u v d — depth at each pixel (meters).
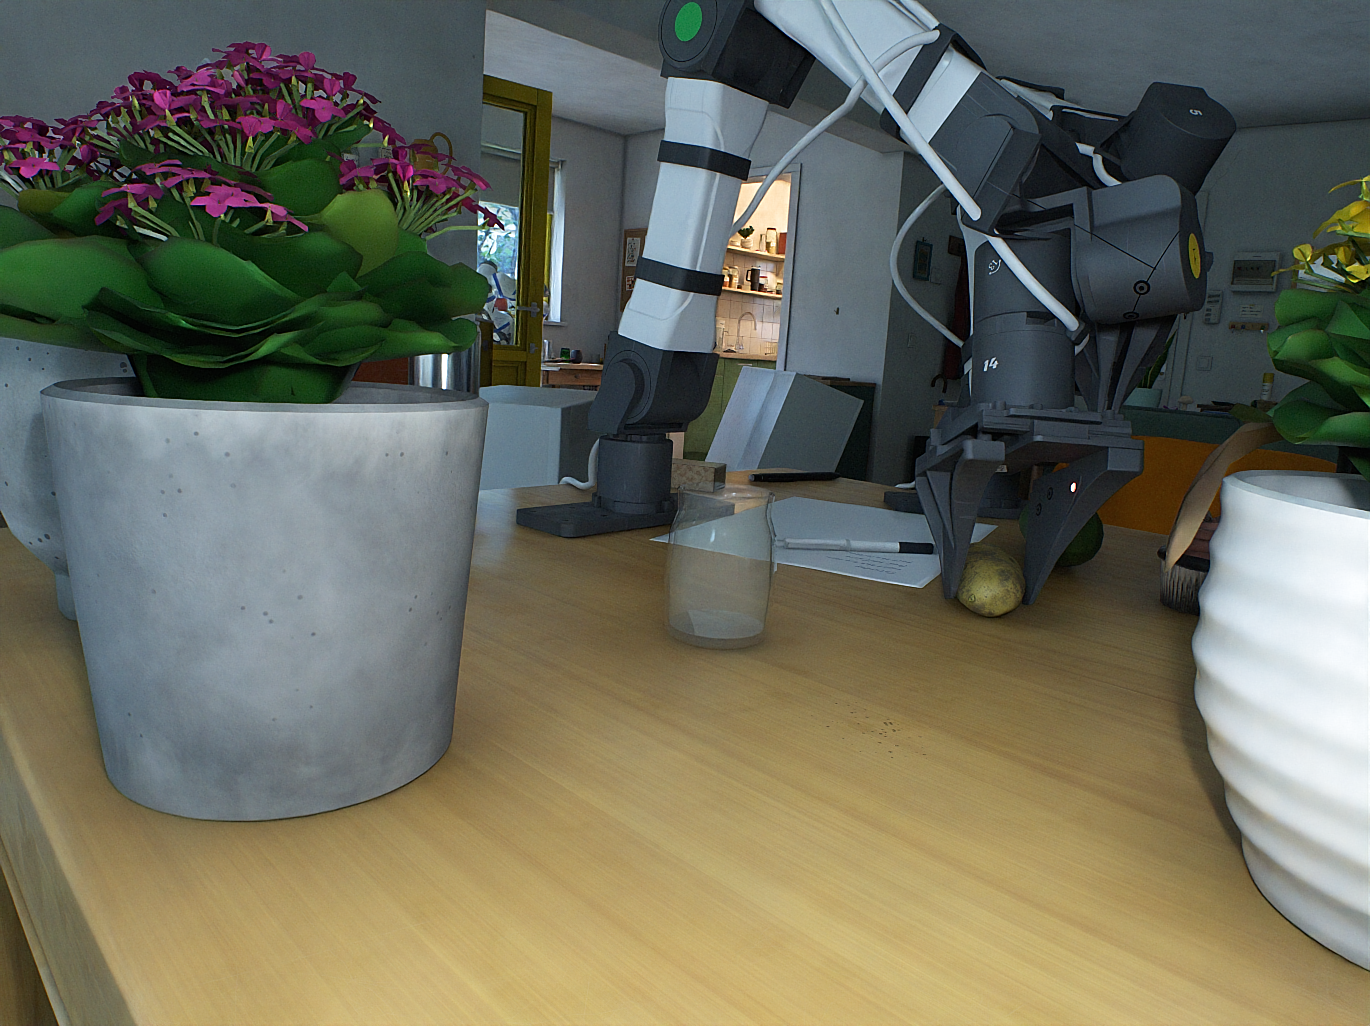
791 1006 0.198
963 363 0.903
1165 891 0.250
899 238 0.811
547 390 2.456
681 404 0.712
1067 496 0.495
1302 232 5.018
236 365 0.250
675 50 0.622
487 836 0.259
